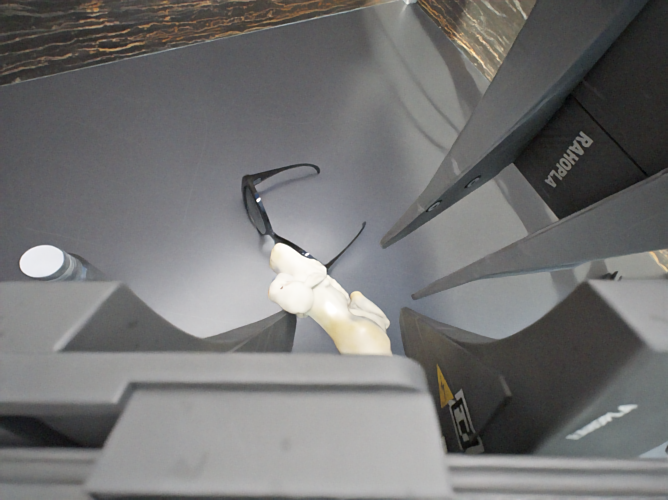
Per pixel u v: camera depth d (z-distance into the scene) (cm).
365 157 48.8
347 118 50.7
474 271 11.2
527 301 49.3
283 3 50.3
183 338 5.5
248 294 34.8
